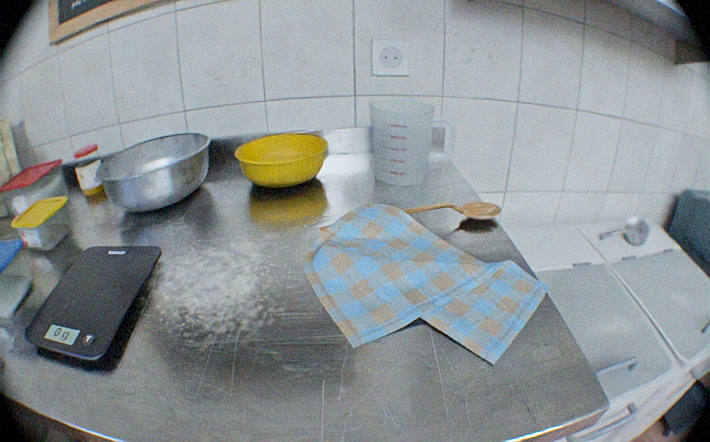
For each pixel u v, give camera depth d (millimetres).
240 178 708
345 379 308
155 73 687
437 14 669
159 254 448
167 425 248
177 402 272
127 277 400
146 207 552
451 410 273
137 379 287
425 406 279
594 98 772
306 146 736
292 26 671
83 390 259
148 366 304
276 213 577
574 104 783
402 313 373
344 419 270
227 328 360
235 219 563
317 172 657
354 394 293
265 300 401
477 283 411
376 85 754
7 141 585
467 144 839
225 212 584
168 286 416
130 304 361
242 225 546
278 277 437
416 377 307
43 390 241
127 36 624
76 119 708
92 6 544
